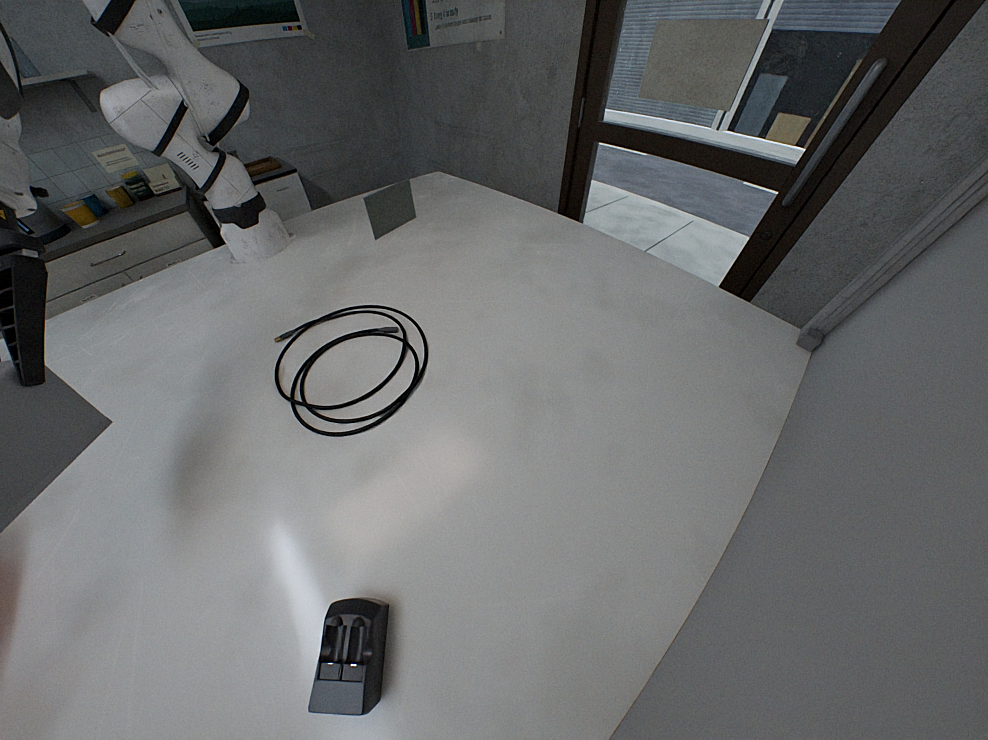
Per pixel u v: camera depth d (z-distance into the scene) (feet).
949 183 1.509
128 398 1.343
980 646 0.249
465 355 1.476
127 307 1.920
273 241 2.237
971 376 0.480
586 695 0.663
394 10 4.396
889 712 0.273
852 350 1.021
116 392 1.372
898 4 1.332
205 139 1.668
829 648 0.384
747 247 2.733
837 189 1.961
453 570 0.881
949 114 1.380
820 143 1.927
